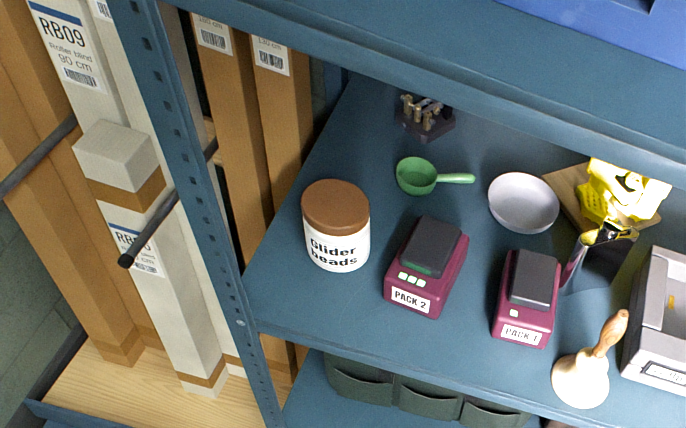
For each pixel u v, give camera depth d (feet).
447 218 2.826
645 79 1.448
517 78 1.331
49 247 3.716
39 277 4.298
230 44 2.692
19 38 2.824
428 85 1.354
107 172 3.020
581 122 1.361
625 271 2.963
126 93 2.926
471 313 2.631
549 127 1.387
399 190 2.826
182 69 2.957
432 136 2.975
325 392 3.638
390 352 2.451
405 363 2.447
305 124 3.072
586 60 1.422
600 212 2.969
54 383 4.624
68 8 2.617
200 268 3.941
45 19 2.676
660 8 1.385
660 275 2.668
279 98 2.876
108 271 4.196
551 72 1.370
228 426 4.813
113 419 4.604
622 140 1.382
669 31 1.426
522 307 2.516
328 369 3.385
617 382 2.668
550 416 2.600
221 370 4.826
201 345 4.350
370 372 3.306
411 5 1.348
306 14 1.266
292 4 1.254
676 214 3.232
